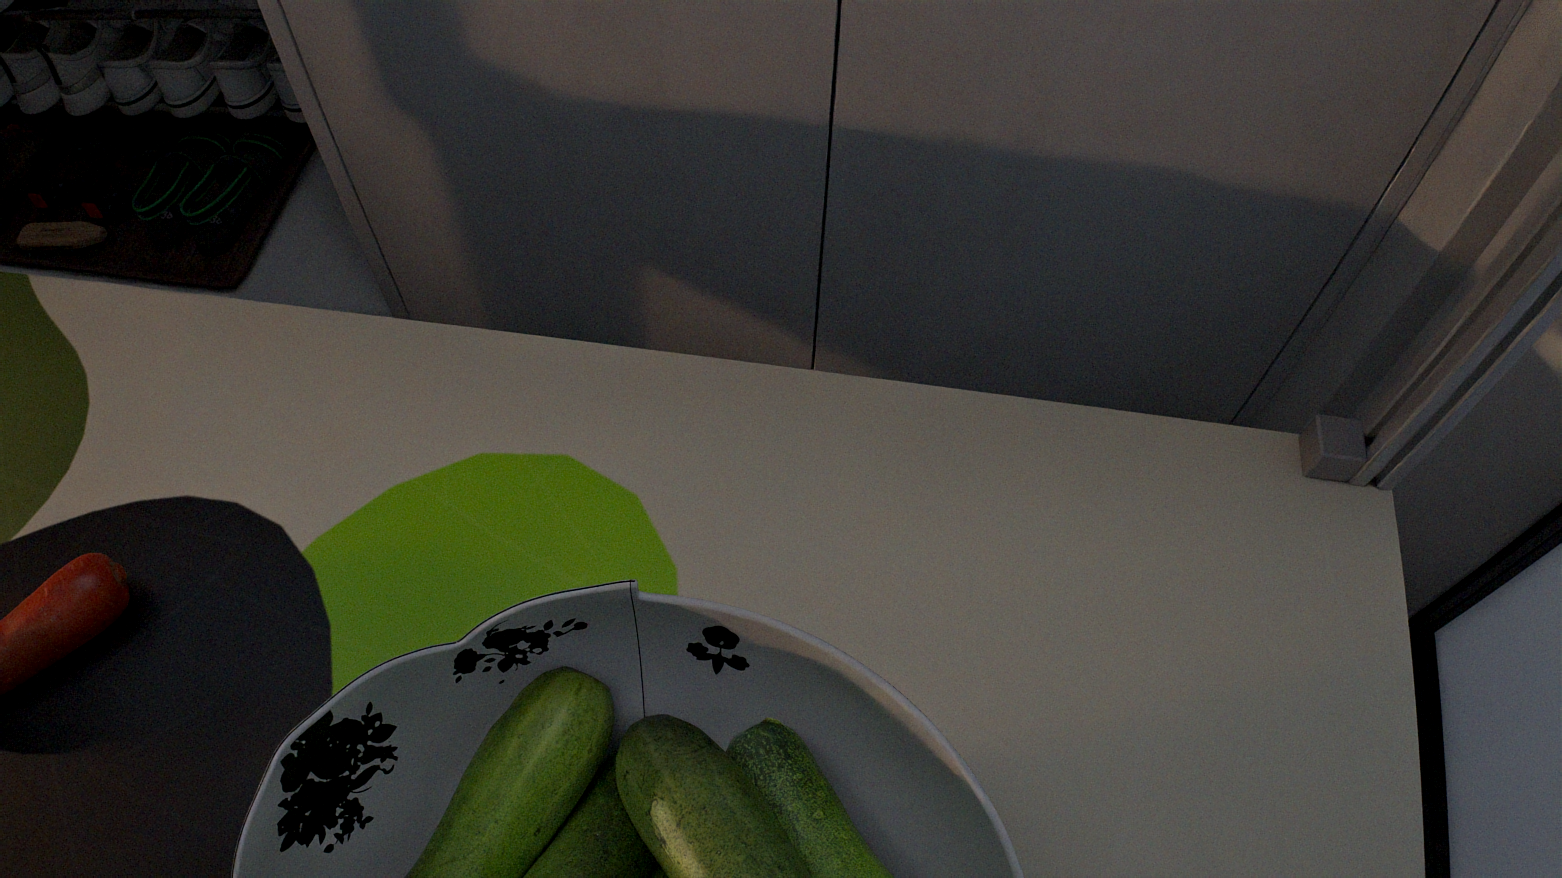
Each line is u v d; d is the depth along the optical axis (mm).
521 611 395
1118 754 478
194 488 542
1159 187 961
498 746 389
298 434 562
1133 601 519
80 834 439
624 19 893
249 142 1531
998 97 905
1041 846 455
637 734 388
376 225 1197
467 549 529
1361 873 442
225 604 508
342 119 1047
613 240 1160
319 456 555
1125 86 868
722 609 399
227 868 437
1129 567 529
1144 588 523
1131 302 1111
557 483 550
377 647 500
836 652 391
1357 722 482
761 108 962
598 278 1224
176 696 480
